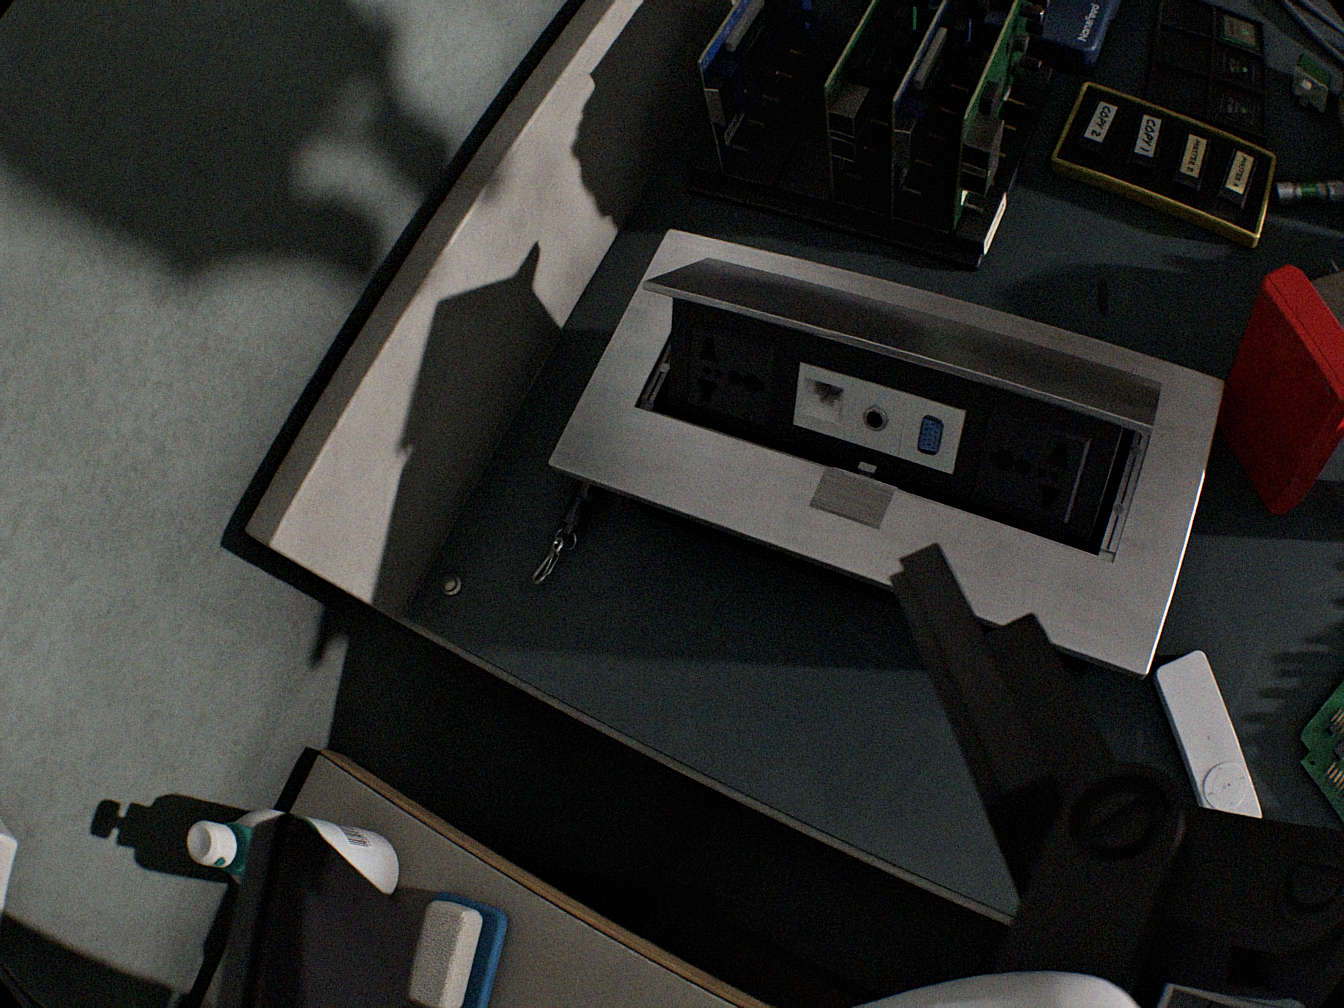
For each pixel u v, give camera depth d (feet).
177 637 1.427
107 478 1.224
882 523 1.320
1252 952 0.262
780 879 3.820
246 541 1.500
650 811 3.613
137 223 1.130
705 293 1.371
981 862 1.338
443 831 1.645
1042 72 1.737
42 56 0.885
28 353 1.046
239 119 1.207
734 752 1.497
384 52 1.381
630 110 1.806
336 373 1.489
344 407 1.459
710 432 1.439
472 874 1.601
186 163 1.161
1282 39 1.684
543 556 1.707
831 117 1.553
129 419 1.228
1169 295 1.565
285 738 1.729
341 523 1.529
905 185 1.700
